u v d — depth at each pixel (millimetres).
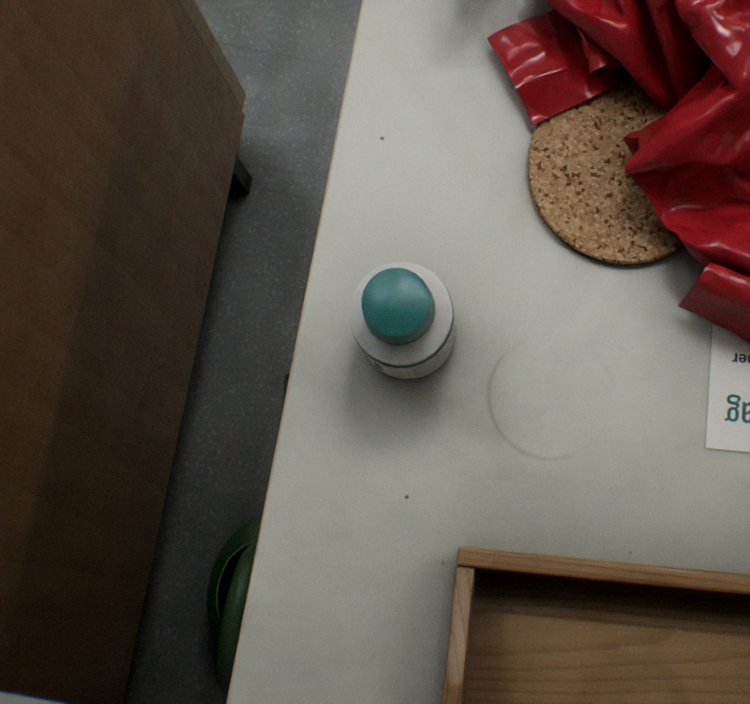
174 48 1166
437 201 755
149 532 1326
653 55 742
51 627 1080
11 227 880
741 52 682
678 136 696
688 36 729
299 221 1515
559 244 749
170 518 1450
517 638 699
